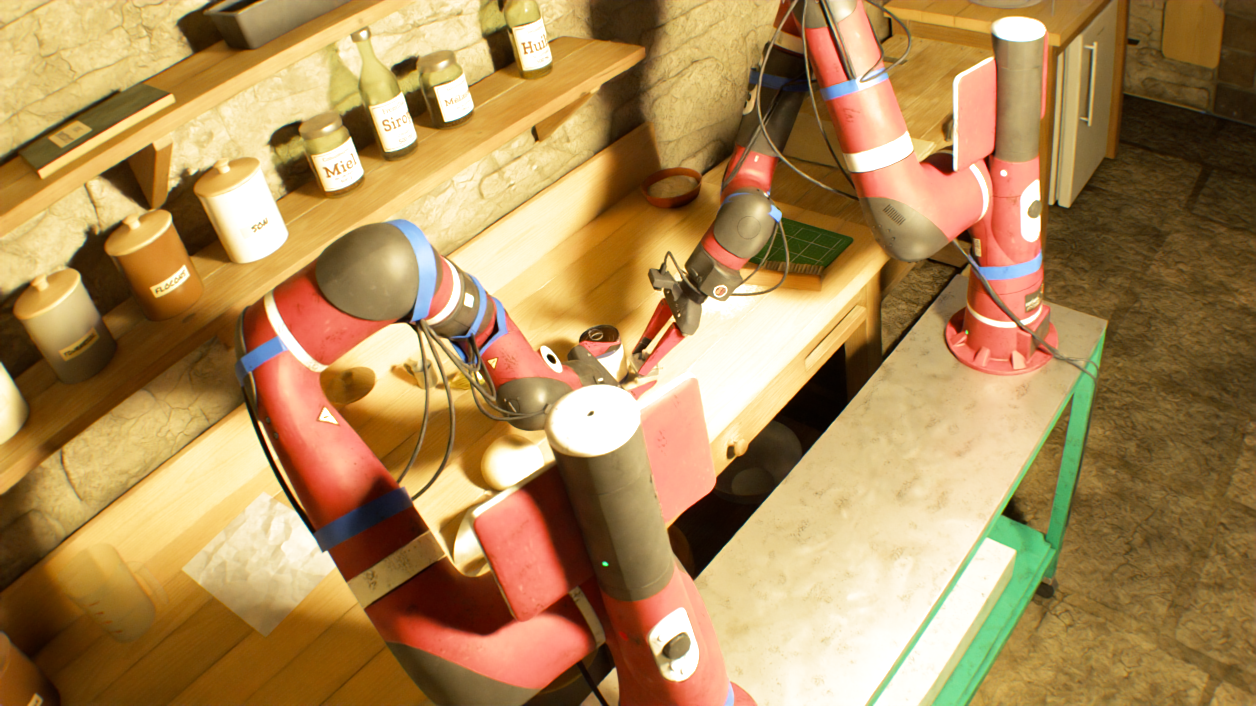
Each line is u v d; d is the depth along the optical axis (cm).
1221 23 346.5
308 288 92.2
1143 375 266.7
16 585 138.6
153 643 142.6
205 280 141.8
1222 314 279.5
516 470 154.1
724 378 169.1
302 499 92.6
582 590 94.2
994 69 130.6
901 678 174.9
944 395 156.8
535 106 168.4
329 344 93.8
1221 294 286.9
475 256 196.8
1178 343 273.8
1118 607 208.8
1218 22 347.3
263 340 92.0
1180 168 349.4
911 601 126.7
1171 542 219.0
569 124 209.6
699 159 249.0
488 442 167.3
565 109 188.8
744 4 243.2
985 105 132.7
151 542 157.6
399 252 92.6
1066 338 161.6
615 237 213.2
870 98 131.7
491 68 187.1
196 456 160.2
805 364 190.7
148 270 128.5
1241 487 226.2
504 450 155.6
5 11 114.0
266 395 91.7
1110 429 253.0
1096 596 212.8
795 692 119.4
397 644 91.0
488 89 179.7
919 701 170.2
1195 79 377.0
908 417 154.5
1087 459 246.6
